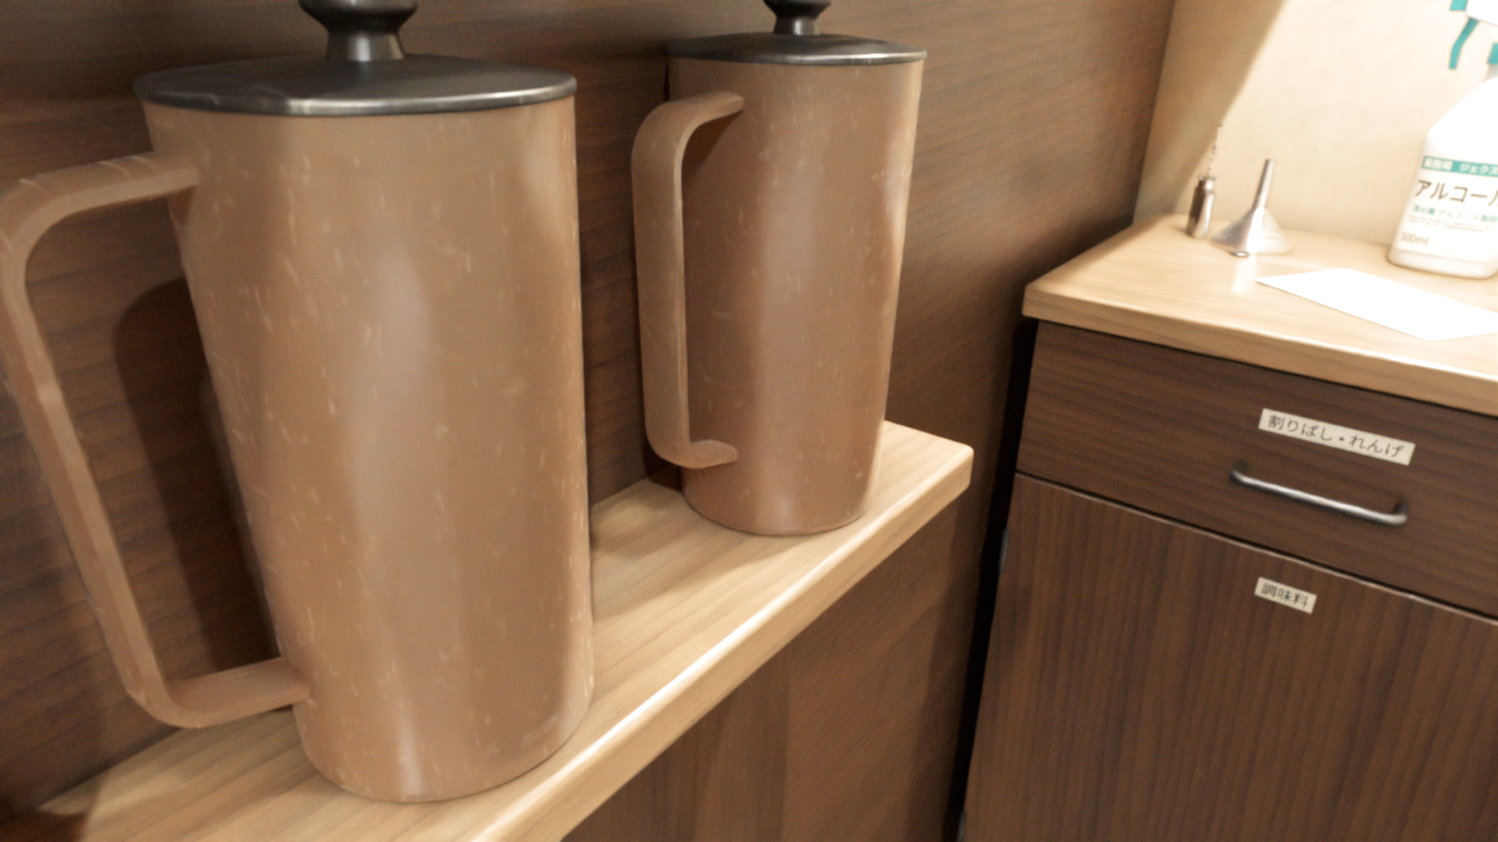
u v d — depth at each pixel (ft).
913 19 2.200
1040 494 3.224
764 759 2.505
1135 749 3.326
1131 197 3.981
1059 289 2.940
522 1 1.294
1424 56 3.348
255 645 1.231
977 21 2.456
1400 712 2.768
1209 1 3.671
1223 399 2.776
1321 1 3.468
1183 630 3.078
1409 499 2.577
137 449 1.052
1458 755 2.714
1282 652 2.913
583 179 1.467
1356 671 2.803
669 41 1.536
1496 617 2.572
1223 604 2.973
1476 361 2.443
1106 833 3.512
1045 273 3.385
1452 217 3.102
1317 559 2.766
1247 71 3.671
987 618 3.944
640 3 1.465
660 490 1.750
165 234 1.016
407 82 0.816
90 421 1.007
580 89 1.415
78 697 1.073
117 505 1.051
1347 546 2.707
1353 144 3.548
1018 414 3.563
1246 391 2.732
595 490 1.684
